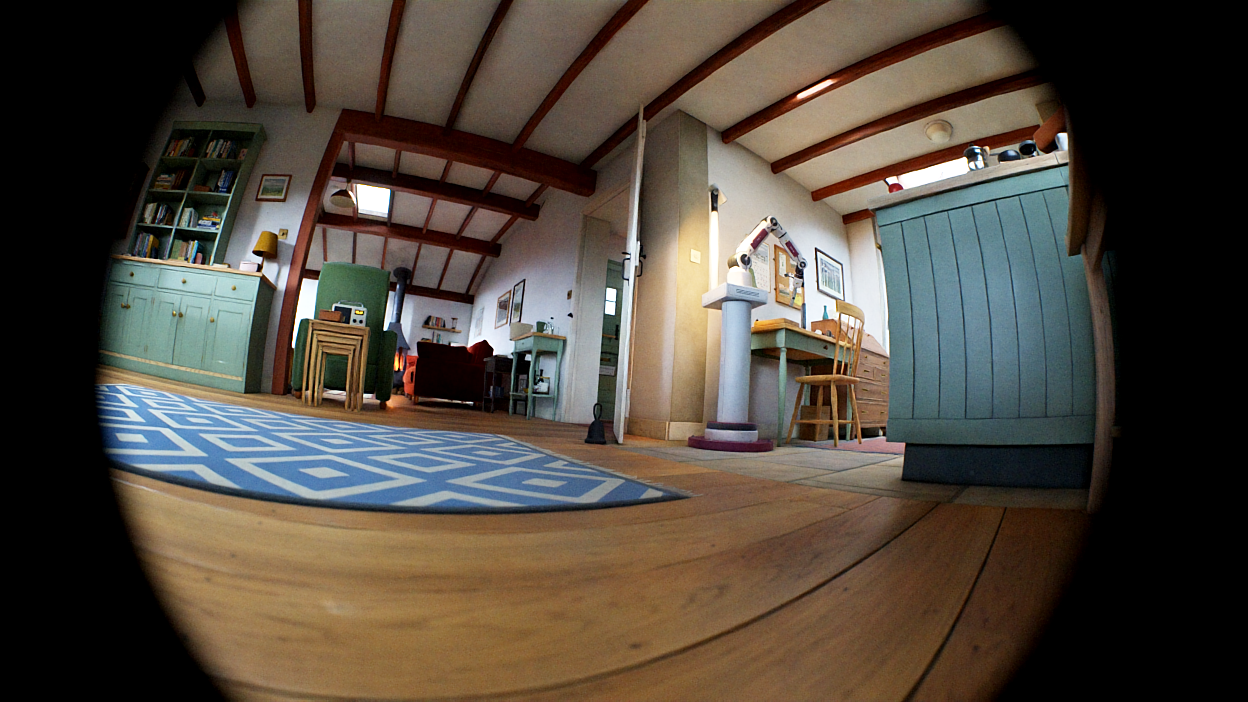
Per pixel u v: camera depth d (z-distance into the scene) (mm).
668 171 2880
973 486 797
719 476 1211
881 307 3759
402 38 1962
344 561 337
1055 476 573
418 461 972
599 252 4113
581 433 2661
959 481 855
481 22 1941
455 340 8019
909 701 148
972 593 268
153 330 1466
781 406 2378
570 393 3857
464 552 449
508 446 1551
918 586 325
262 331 2214
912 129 2362
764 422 3073
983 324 811
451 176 4517
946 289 923
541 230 5121
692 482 1095
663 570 457
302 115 2408
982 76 1468
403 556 395
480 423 2660
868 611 299
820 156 3127
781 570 444
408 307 7532
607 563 473
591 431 2041
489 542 501
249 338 1948
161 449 404
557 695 205
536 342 3834
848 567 428
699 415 2709
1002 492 665
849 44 1772
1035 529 370
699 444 2098
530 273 5238
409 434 1501
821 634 274
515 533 559
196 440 556
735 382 2178
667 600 372
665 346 2695
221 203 2020
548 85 2643
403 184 4367
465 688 195
